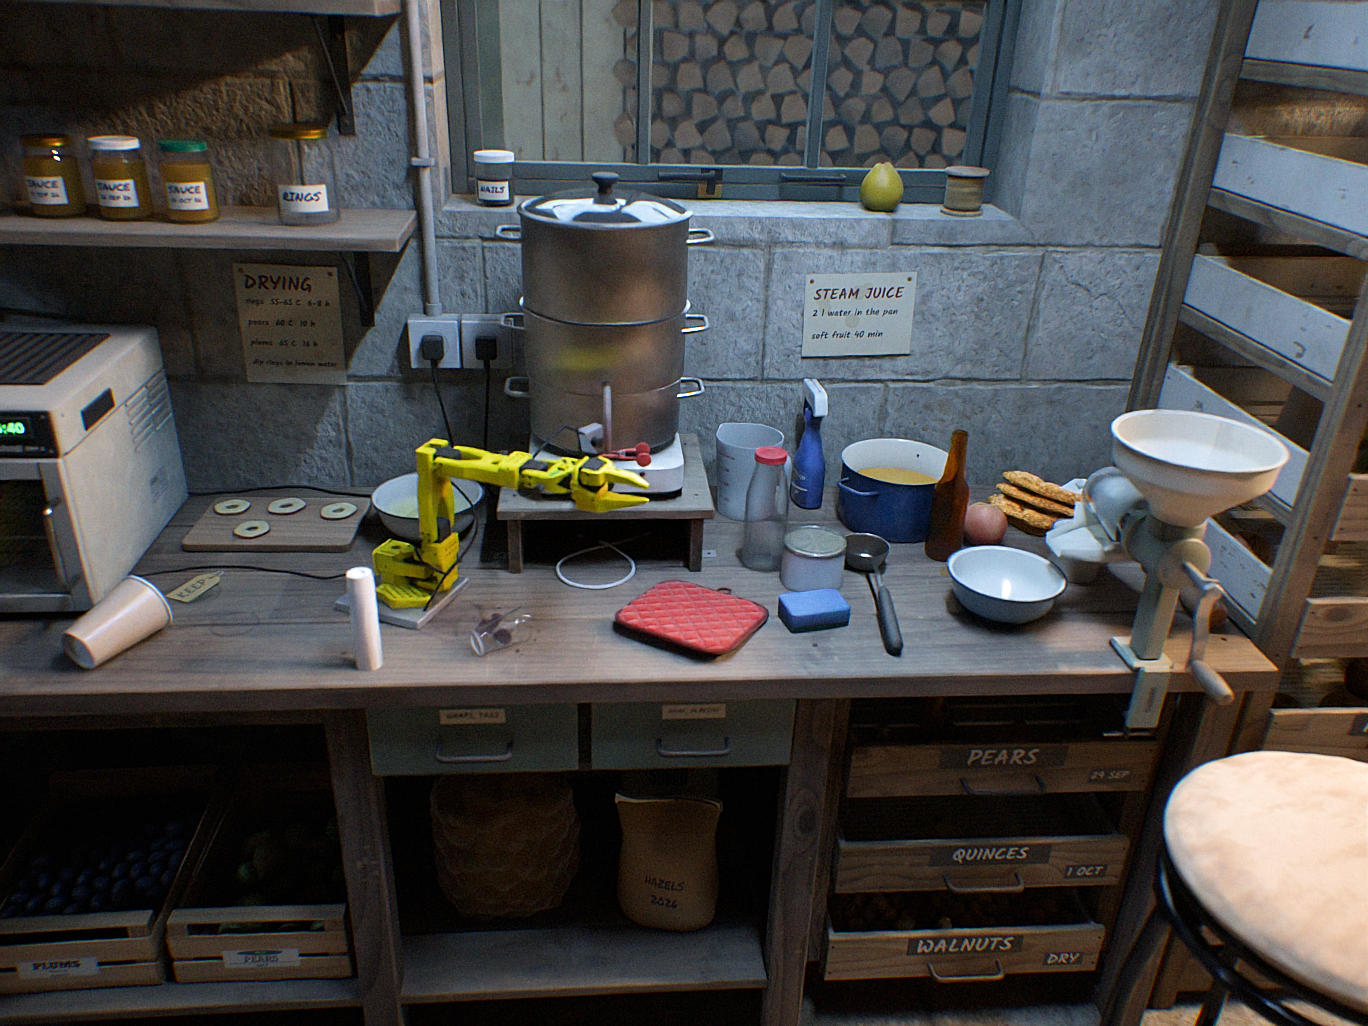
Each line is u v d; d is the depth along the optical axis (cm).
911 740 179.9
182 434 196.1
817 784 164.1
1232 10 172.6
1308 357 160.8
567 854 191.0
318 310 187.5
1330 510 154.1
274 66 170.6
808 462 194.4
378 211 179.6
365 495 196.6
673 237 156.8
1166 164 188.4
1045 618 166.4
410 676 147.3
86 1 145.7
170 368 190.6
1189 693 166.7
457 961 184.8
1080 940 186.7
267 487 198.1
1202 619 141.7
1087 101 182.6
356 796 158.2
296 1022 190.6
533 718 153.0
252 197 179.0
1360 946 113.0
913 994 199.9
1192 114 185.0
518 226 166.0
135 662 148.3
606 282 154.4
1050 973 205.3
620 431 165.4
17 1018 173.6
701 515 170.2
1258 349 172.0
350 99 172.9
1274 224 168.0
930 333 198.7
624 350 159.3
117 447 163.0
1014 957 187.3
